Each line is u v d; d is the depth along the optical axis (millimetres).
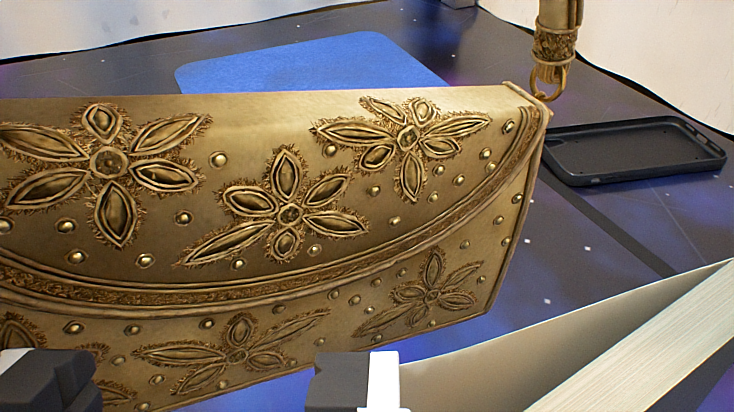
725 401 293
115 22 679
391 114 157
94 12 658
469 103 178
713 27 491
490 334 329
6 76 617
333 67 623
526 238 396
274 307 181
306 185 153
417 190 176
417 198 179
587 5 627
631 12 572
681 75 534
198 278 154
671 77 547
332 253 175
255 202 147
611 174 442
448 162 177
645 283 361
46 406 85
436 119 164
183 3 701
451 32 712
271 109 146
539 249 387
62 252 129
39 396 84
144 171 127
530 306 346
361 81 594
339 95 163
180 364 174
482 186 191
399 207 178
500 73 614
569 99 564
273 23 743
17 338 139
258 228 153
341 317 203
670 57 544
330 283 182
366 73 609
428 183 178
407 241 190
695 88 522
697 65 514
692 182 449
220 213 145
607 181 445
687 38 519
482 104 180
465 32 712
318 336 203
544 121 187
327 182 155
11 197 115
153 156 126
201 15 717
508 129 180
